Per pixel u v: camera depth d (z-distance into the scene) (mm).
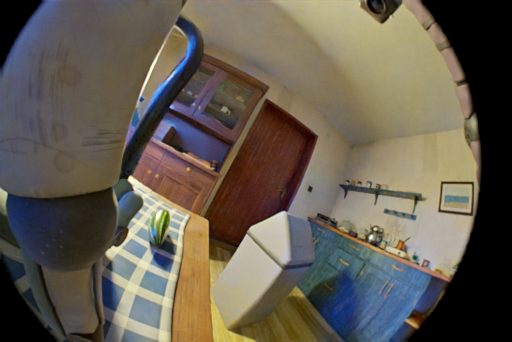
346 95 1247
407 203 723
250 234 787
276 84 1743
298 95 1797
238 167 1784
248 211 1794
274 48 1242
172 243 172
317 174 1818
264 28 1029
